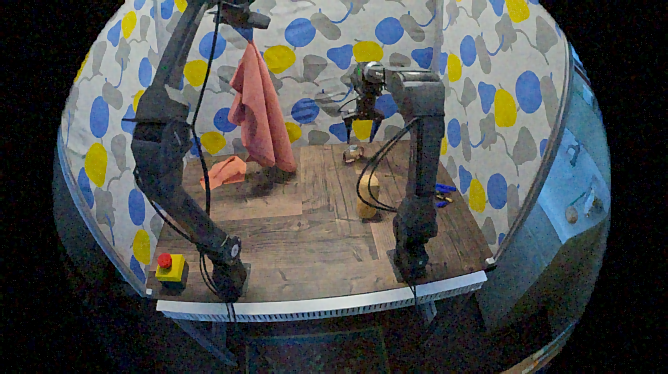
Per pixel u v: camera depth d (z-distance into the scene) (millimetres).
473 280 625
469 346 1092
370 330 1211
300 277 656
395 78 472
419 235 575
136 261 590
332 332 1210
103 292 854
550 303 1046
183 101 352
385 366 1069
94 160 439
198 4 328
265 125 748
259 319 609
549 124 417
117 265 489
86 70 331
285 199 853
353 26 784
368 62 690
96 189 447
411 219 557
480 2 524
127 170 592
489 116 641
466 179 808
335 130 1031
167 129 331
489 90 616
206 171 431
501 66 539
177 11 650
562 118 358
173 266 605
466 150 789
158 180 352
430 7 744
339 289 630
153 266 660
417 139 458
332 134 1040
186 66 790
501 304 988
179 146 361
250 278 652
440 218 781
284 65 849
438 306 1282
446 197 813
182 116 358
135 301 1256
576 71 697
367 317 1268
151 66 686
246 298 610
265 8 712
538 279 775
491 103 620
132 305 1231
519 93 498
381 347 1142
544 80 398
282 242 734
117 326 836
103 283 1231
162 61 330
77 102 331
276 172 949
